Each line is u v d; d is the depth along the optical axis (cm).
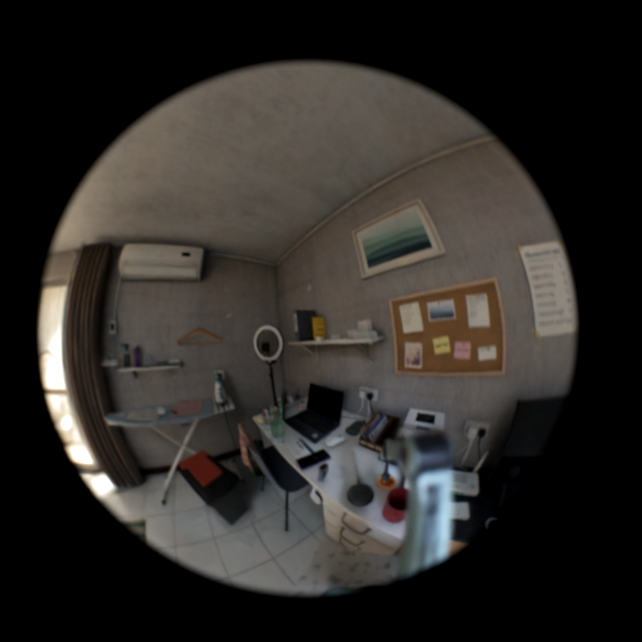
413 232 52.3
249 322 144.4
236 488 48.4
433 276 49.5
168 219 59.9
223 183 52.0
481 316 32.7
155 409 61.5
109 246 37.0
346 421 76.0
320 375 114.2
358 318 85.6
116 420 30.8
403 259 59.4
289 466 66.2
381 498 22.5
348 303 91.1
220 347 121.8
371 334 62.7
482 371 31.6
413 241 53.4
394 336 66.3
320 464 44.2
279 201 77.6
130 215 35.7
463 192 25.4
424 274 52.9
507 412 18.1
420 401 54.3
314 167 52.1
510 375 20.8
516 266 16.8
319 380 115.3
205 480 41.3
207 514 33.3
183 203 53.8
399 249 60.2
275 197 73.4
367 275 76.5
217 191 56.3
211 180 46.7
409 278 59.3
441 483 5.9
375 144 32.6
